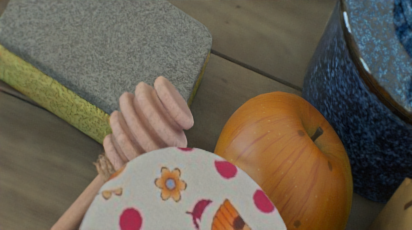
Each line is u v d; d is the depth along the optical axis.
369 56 0.475
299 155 0.458
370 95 0.489
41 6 0.506
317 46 0.549
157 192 0.339
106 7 0.516
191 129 0.539
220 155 0.478
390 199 0.492
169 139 0.371
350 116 0.510
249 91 0.560
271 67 0.571
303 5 0.596
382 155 0.511
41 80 0.501
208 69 0.559
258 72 0.568
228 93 0.555
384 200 0.544
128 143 0.371
